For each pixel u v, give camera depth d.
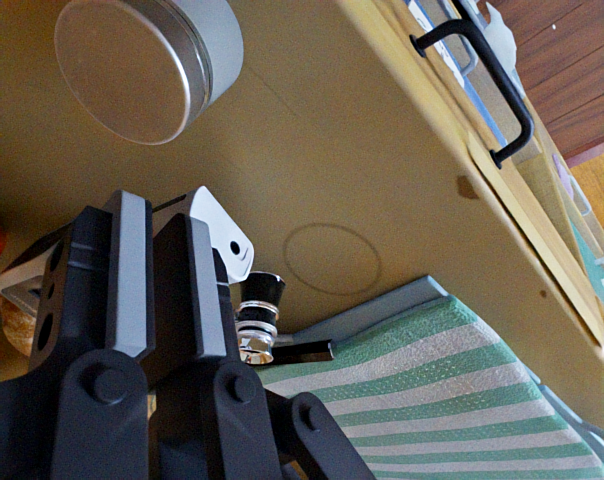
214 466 0.060
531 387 0.255
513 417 0.290
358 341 0.270
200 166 0.208
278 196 0.208
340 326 0.272
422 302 0.230
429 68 0.236
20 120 0.218
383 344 0.265
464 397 0.290
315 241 0.225
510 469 0.365
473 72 0.536
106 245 0.071
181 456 0.074
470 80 0.544
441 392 0.294
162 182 0.224
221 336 0.075
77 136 0.216
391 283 0.234
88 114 0.202
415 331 0.244
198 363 0.072
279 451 0.074
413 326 0.241
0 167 0.255
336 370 0.309
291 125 0.176
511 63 0.579
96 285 0.065
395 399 0.322
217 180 0.212
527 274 0.200
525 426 0.295
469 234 0.192
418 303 0.232
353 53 0.146
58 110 0.206
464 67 0.485
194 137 0.195
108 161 0.223
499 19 0.587
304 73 0.157
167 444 0.072
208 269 0.083
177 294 0.079
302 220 0.216
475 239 0.194
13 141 0.233
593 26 0.732
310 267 0.243
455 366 0.262
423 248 0.207
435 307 0.223
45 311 0.065
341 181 0.190
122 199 0.076
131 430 0.052
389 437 0.386
